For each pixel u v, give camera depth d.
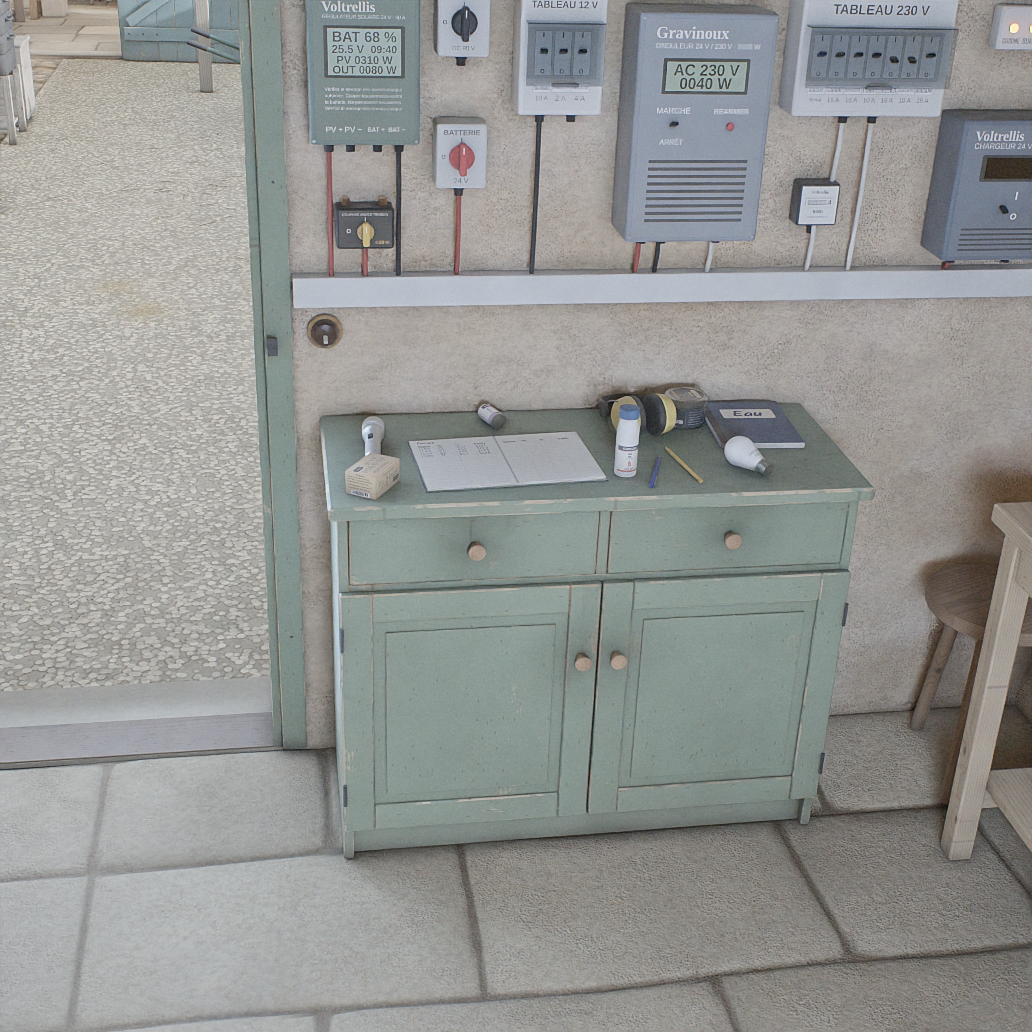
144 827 3.026
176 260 6.677
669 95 2.639
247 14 2.586
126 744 3.278
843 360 3.099
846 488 2.715
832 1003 2.649
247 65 2.624
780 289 2.943
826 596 2.830
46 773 3.182
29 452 4.706
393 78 2.588
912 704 3.530
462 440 2.836
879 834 3.092
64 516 4.298
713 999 2.647
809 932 2.815
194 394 5.200
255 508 4.390
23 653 3.620
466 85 2.707
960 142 2.794
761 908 2.871
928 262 3.015
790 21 2.725
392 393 2.959
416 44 2.568
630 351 3.011
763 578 2.789
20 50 8.937
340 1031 2.546
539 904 2.859
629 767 2.951
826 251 2.967
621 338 2.988
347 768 2.833
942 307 3.066
